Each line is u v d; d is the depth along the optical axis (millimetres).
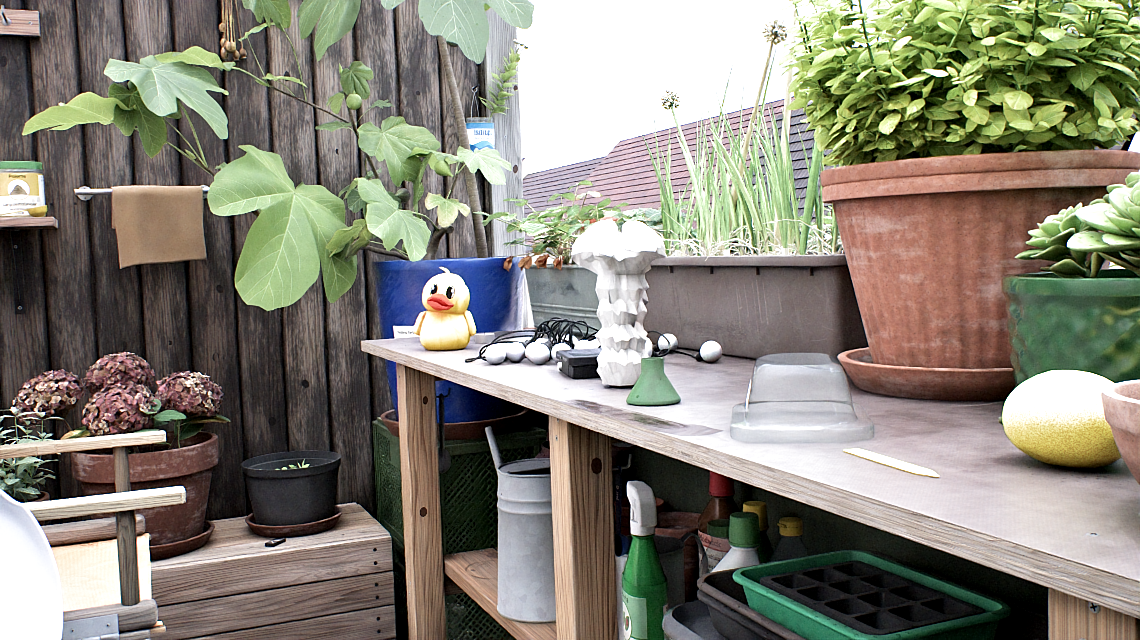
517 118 2886
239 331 2662
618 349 1329
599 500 1327
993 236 1100
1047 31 1000
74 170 2494
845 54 1130
